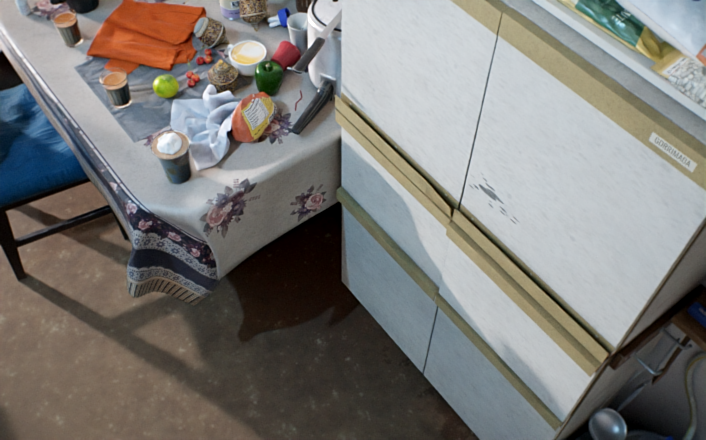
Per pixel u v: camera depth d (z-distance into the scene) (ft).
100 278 8.532
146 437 7.400
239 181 5.957
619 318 4.244
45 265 8.640
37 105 7.986
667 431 6.319
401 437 7.400
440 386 7.205
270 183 6.125
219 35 6.839
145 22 7.097
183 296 6.884
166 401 7.629
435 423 7.487
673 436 6.283
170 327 8.148
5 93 8.147
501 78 4.044
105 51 6.894
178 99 6.575
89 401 7.629
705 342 4.458
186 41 7.051
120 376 7.797
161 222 5.995
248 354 7.950
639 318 4.196
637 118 3.366
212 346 8.008
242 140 6.211
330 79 6.374
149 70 6.818
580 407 5.393
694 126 3.273
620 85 3.434
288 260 8.682
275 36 7.113
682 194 3.376
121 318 8.216
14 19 7.244
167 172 5.857
